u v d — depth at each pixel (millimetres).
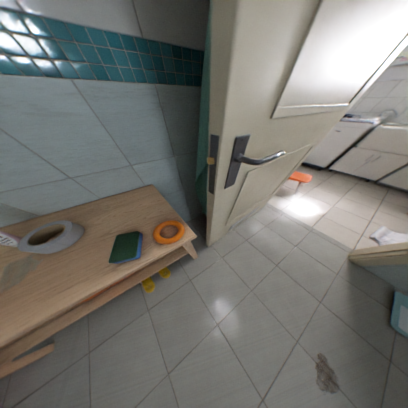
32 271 292
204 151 543
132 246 314
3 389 507
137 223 407
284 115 239
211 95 156
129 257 292
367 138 1556
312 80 219
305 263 900
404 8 232
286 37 134
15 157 307
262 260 918
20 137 288
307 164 2168
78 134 338
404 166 1511
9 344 481
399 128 1347
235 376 530
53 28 219
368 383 516
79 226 378
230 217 641
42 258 317
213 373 536
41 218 426
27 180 351
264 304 718
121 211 452
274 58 143
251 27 108
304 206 1390
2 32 201
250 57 126
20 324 222
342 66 247
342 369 543
